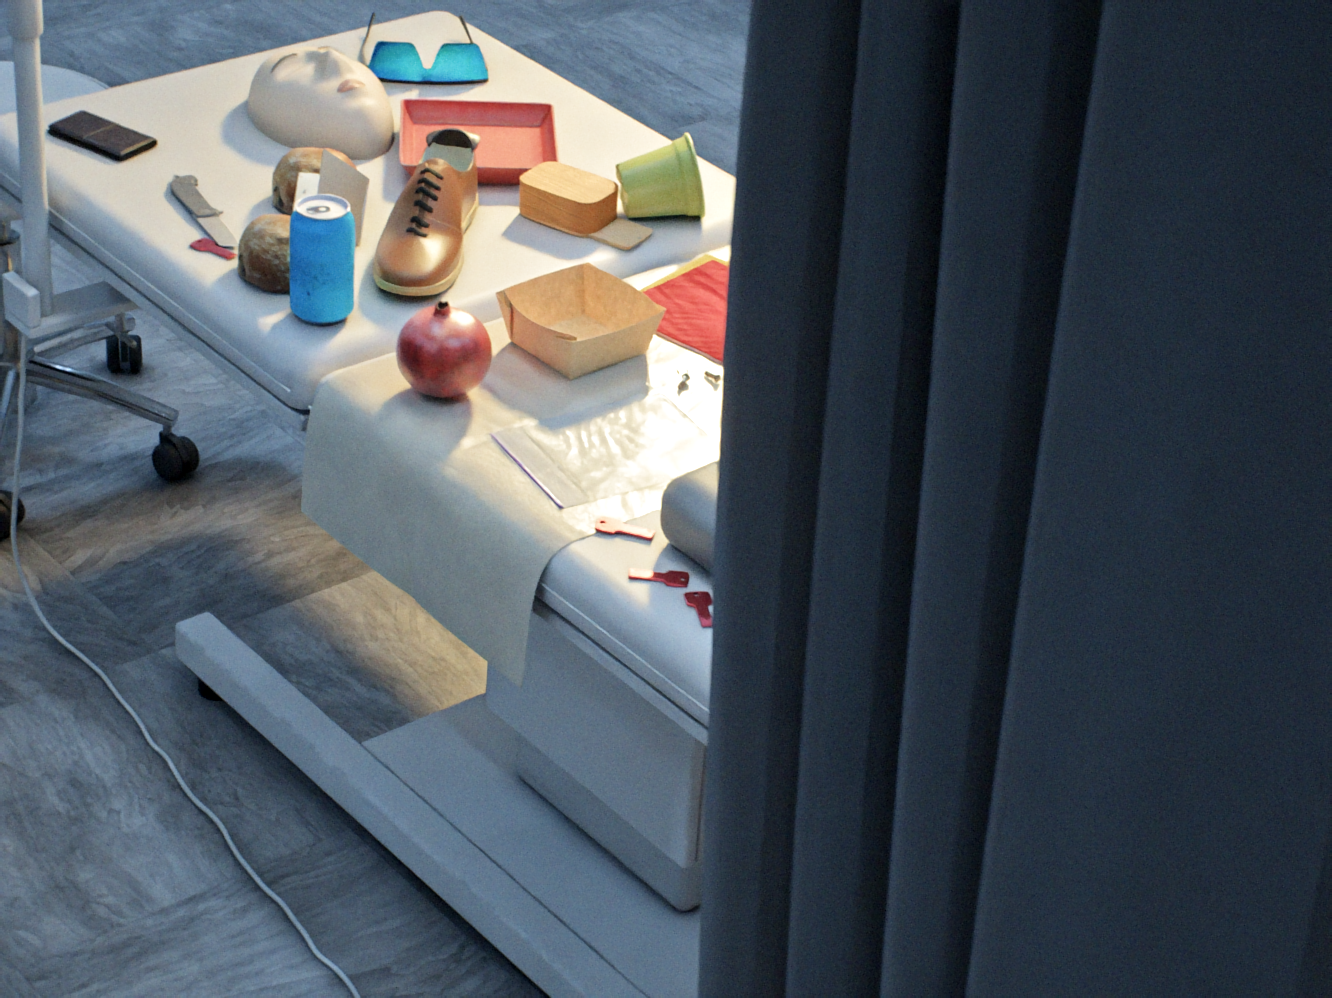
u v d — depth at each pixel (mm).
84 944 3130
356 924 3184
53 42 5134
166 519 3850
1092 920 1346
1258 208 1170
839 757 1399
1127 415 1206
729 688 1434
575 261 3183
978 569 1298
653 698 2636
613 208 3249
